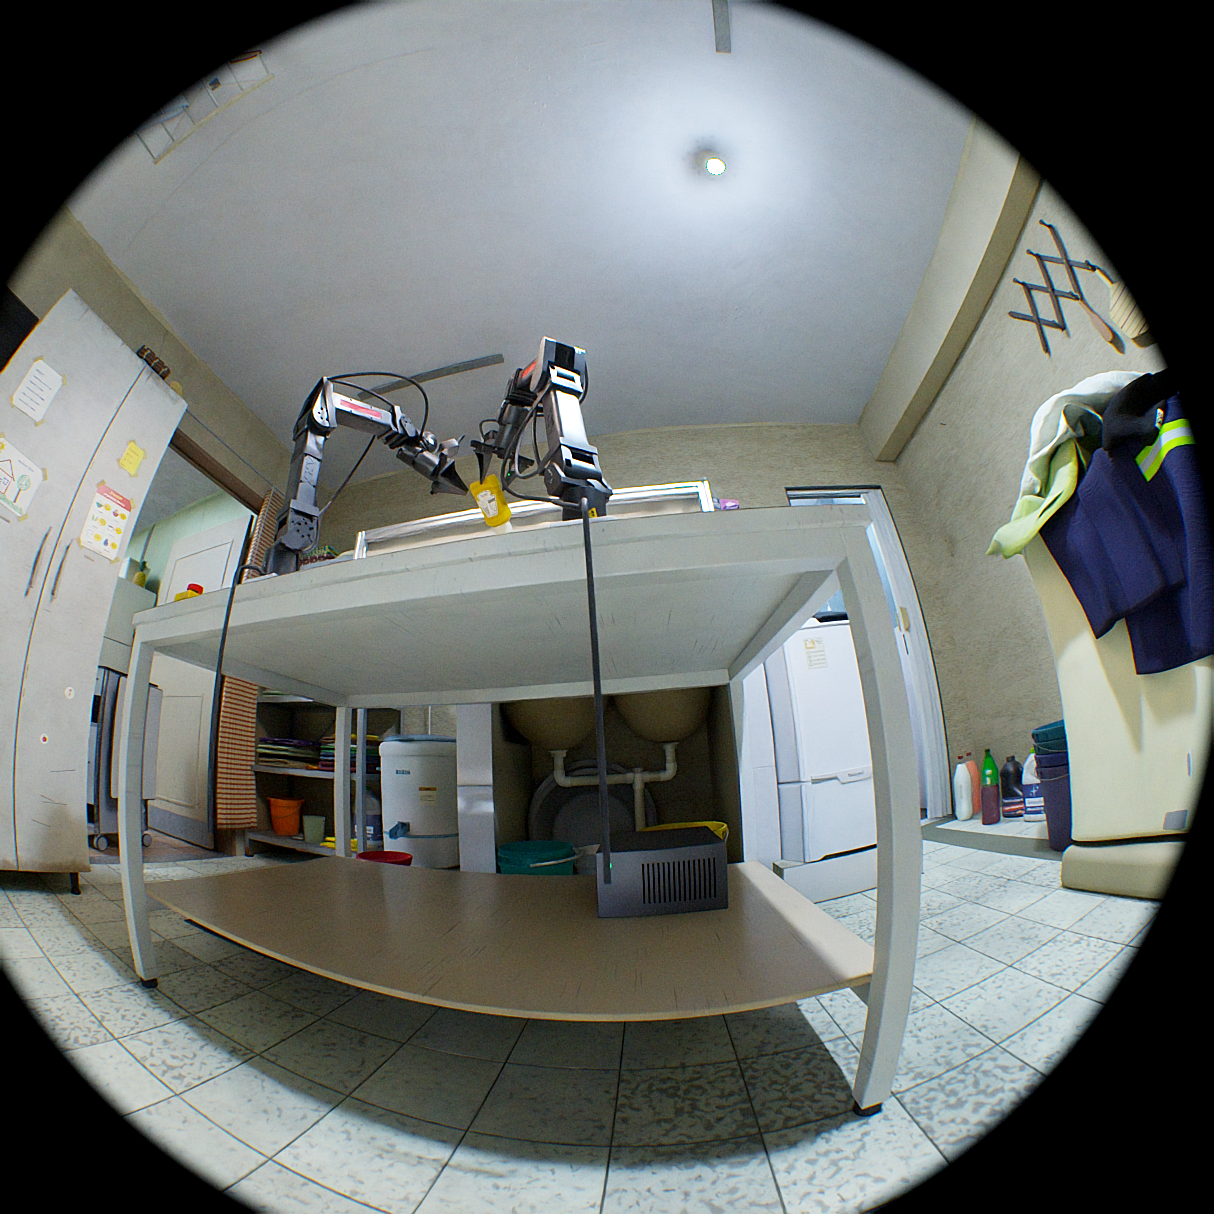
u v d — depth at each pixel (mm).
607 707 2164
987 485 1464
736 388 2254
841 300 1550
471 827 1482
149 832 1698
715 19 375
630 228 1350
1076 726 567
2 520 509
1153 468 266
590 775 1940
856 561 459
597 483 588
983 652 1652
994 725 1546
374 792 2218
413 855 1616
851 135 708
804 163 910
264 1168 148
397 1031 576
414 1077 439
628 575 508
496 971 514
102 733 1247
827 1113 265
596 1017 387
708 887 735
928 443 1881
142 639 647
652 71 647
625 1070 479
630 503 1526
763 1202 148
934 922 698
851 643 1344
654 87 714
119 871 960
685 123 852
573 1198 204
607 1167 258
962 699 1804
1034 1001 241
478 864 1436
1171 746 255
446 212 1225
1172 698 270
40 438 601
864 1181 121
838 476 2330
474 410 2408
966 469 1602
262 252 1169
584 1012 394
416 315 1722
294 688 1159
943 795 1683
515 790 1793
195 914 501
